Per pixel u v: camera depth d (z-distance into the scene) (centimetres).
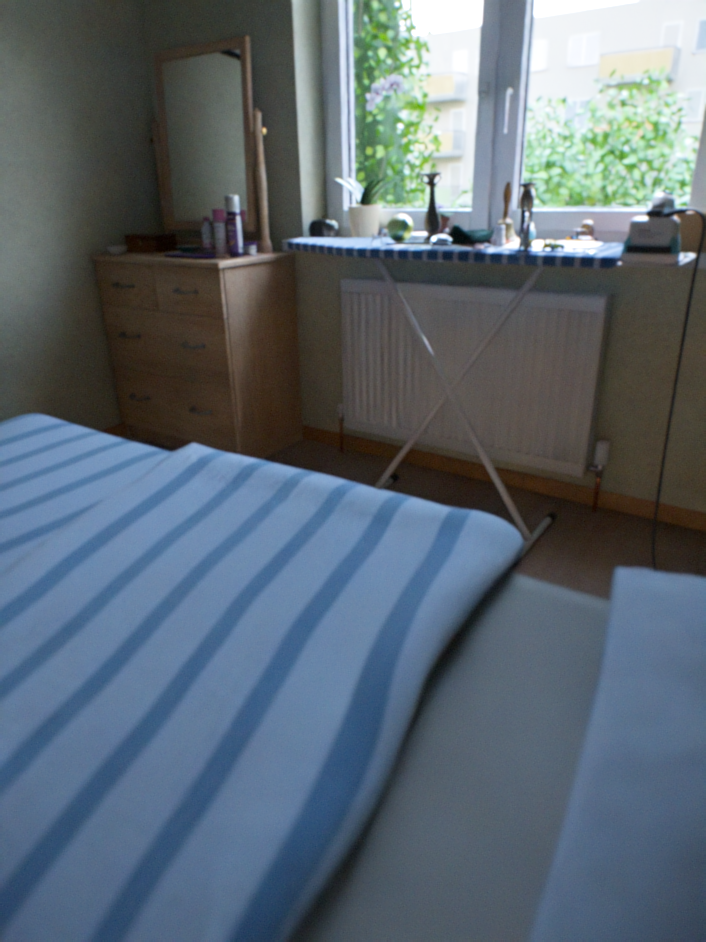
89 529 96.3
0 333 247.7
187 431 273.6
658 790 46.6
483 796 59.9
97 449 136.9
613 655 65.4
